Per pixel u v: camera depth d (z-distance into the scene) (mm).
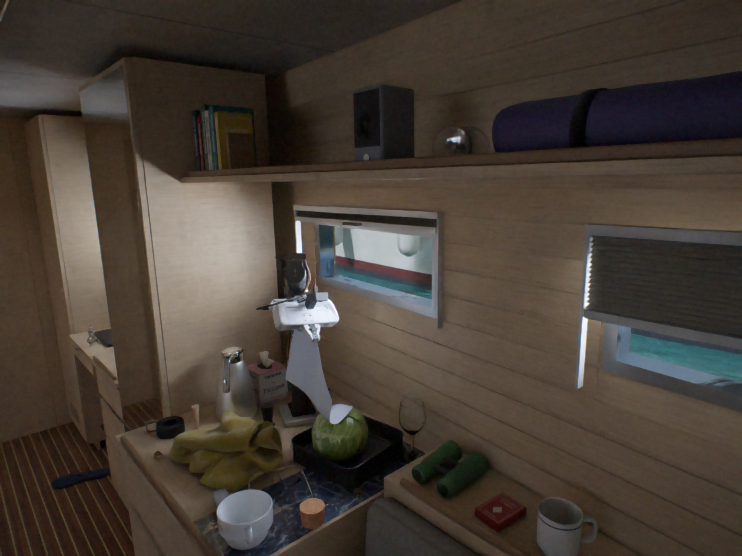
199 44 1442
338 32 1351
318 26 1295
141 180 1510
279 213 2018
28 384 3180
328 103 1617
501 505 1072
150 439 1532
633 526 952
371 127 959
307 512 1119
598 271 872
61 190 2695
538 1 975
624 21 851
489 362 1200
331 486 1278
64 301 2817
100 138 1739
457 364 1289
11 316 3069
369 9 1172
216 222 1687
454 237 1238
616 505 981
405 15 1221
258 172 1221
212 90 1615
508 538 1001
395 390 1537
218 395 1628
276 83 1896
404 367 1476
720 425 812
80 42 1397
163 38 1374
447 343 1317
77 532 2309
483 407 1234
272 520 1084
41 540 2262
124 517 2406
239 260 1764
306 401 1634
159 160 1536
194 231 1641
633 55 843
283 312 1343
